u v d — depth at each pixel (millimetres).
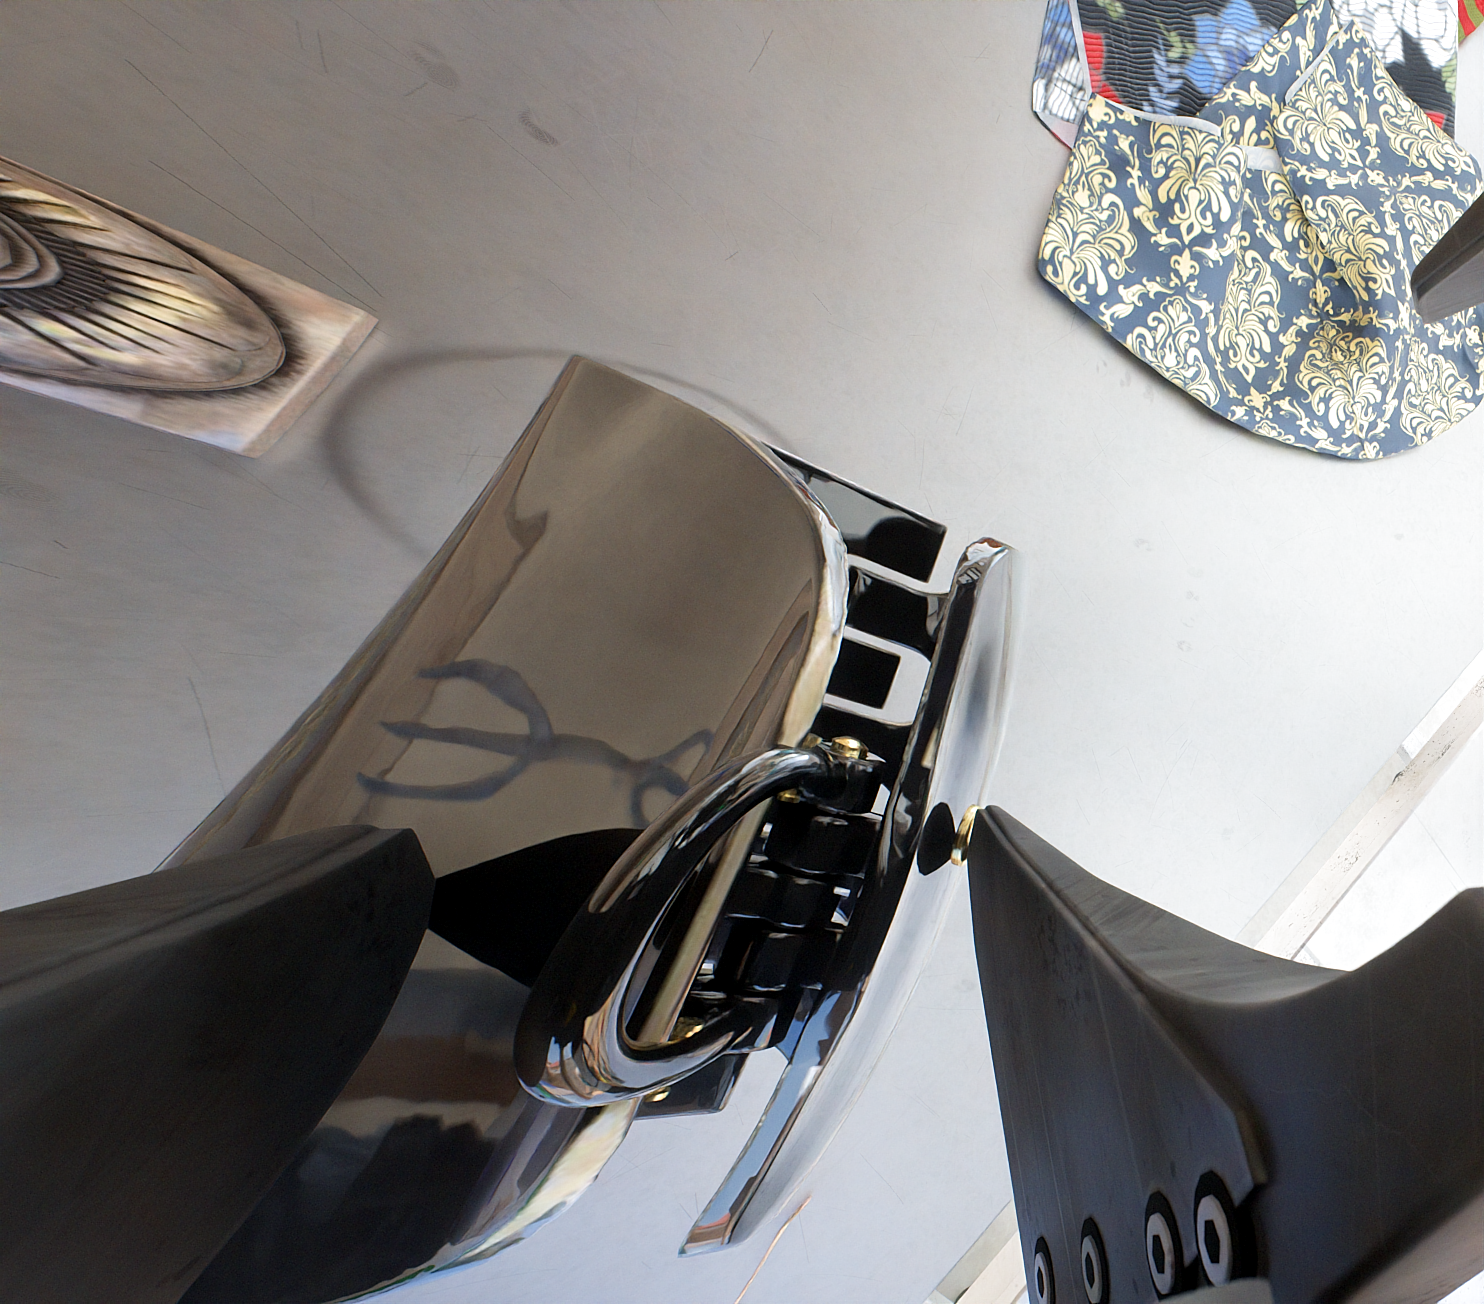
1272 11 440
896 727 151
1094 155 403
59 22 312
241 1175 93
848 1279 374
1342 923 491
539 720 109
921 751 114
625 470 114
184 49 317
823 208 365
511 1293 335
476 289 328
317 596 315
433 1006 107
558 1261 338
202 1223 92
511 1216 101
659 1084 99
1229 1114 63
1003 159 398
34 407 306
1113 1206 83
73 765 306
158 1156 85
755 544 110
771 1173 119
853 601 145
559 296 334
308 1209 108
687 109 350
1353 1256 52
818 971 112
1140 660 432
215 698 310
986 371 395
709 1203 115
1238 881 461
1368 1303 59
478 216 329
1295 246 463
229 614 311
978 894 127
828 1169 369
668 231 345
